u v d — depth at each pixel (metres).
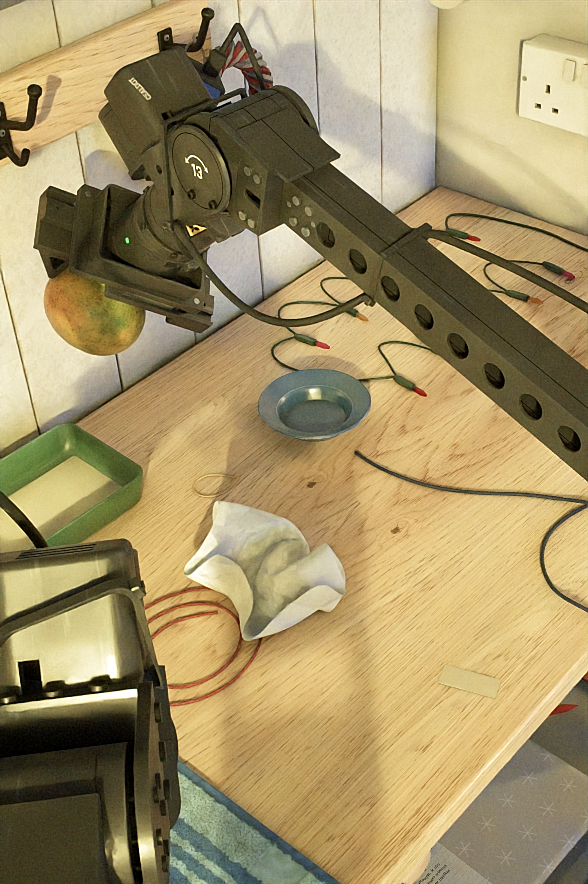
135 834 0.452
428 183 1.577
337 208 0.721
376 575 1.057
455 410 1.224
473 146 1.521
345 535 1.097
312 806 0.886
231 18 1.202
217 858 0.854
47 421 1.230
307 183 0.732
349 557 1.076
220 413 1.242
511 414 0.678
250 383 1.278
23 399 1.193
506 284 1.393
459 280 0.695
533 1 1.361
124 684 0.473
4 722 0.463
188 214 0.783
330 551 1.002
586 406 0.647
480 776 0.901
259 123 0.739
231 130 0.732
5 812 0.404
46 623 0.472
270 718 0.948
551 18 1.356
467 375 0.691
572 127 1.365
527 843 1.520
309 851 0.858
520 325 0.679
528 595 1.030
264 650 1.000
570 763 1.788
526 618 1.011
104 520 1.112
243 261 1.361
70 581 0.472
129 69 0.797
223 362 1.309
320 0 1.288
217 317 1.365
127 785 0.422
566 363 0.665
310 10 1.282
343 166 1.429
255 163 0.723
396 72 1.435
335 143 1.401
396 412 1.227
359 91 1.397
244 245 1.351
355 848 0.858
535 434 0.670
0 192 1.075
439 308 0.682
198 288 0.910
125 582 0.467
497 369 0.698
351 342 1.324
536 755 1.618
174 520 1.125
